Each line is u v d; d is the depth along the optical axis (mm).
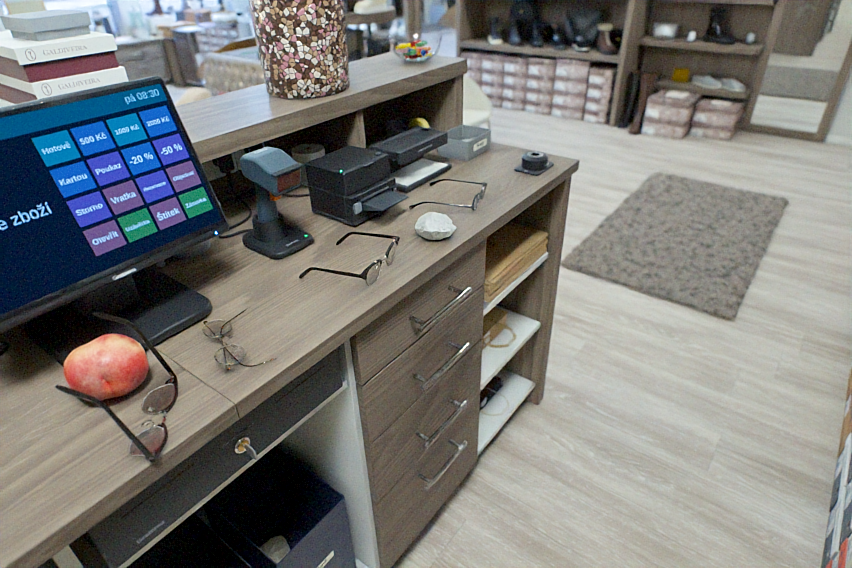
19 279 669
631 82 4445
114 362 684
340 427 1076
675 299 2405
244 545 1125
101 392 686
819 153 3937
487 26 5349
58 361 772
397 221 1153
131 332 814
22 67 735
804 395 1923
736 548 1457
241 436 781
